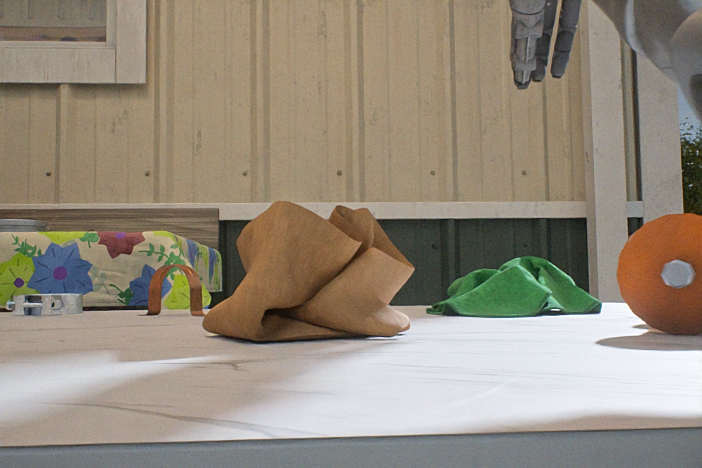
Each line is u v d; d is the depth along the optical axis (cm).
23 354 34.4
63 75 163.0
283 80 169.2
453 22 173.0
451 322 55.3
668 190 171.9
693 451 15.8
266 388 22.4
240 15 169.5
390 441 15.5
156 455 15.1
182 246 106.9
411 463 15.4
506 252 170.2
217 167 166.5
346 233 41.8
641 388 21.4
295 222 39.7
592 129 162.9
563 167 172.8
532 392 20.9
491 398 20.0
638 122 173.1
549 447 15.6
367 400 19.9
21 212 156.8
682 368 25.9
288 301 39.6
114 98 165.9
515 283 64.9
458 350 33.5
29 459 14.9
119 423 17.1
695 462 15.8
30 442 15.2
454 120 170.8
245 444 15.3
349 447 15.3
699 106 24.1
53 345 39.2
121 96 166.0
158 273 74.0
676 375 24.1
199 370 27.2
